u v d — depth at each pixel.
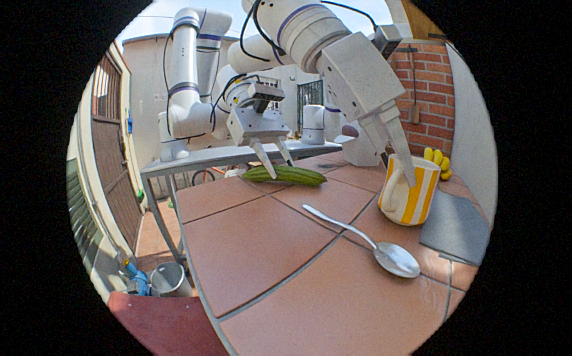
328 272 0.120
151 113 1.622
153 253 0.971
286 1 0.105
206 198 0.263
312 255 0.142
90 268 0.211
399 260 0.111
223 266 0.126
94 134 0.503
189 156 0.787
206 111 0.385
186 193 0.282
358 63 0.101
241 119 0.293
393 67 0.609
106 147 0.726
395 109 0.109
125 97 1.097
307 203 0.245
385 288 0.090
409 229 0.156
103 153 0.669
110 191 0.736
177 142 0.711
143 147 1.674
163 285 0.635
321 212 0.211
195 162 0.678
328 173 0.388
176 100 0.335
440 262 0.090
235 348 0.055
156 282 0.584
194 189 0.302
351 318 0.073
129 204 1.129
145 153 1.719
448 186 0.268
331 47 0.103
